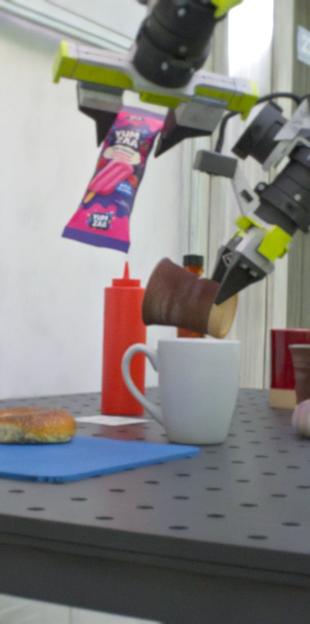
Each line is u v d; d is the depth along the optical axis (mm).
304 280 3154
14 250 1687
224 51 2912
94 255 1850
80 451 1032
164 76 1016
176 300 1293
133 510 758
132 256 1976
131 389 1174
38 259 1741
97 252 1858
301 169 1284
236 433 1268
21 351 1717
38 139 1729
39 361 1753
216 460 1030
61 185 1781
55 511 745
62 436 1079
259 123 1279
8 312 1675
